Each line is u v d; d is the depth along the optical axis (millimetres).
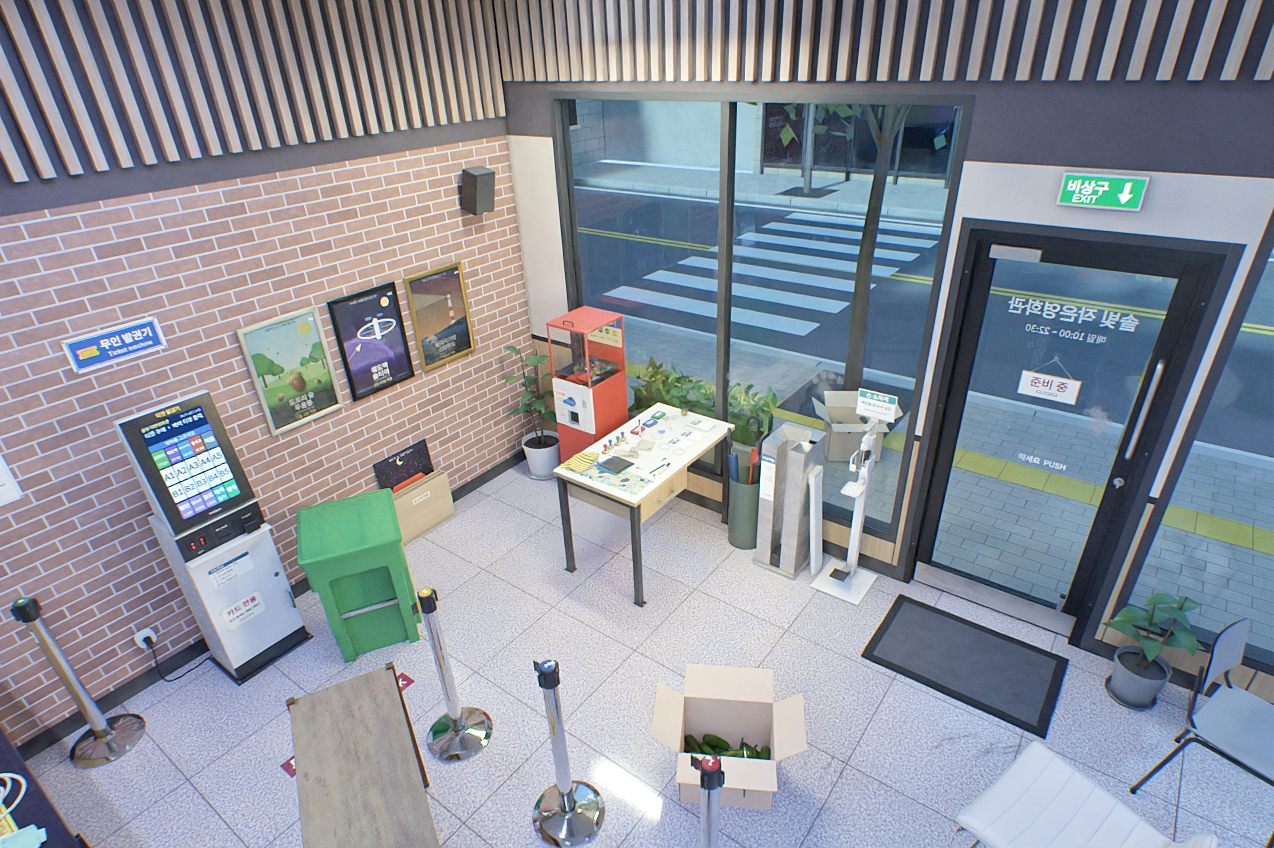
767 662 3792
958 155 3148
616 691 3660
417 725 3520
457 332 4800
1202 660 3441
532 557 4637
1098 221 2943
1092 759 3226
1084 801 2256
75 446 3225
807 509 4224
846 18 3149
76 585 3385
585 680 3730
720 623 4056
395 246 4249
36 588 3257
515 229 4967
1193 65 2544
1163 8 2557
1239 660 2936
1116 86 2727
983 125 3044
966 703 3506
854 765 3243
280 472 4060
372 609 3745
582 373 4810
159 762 3388
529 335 5370
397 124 4026
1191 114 2632
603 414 4852
